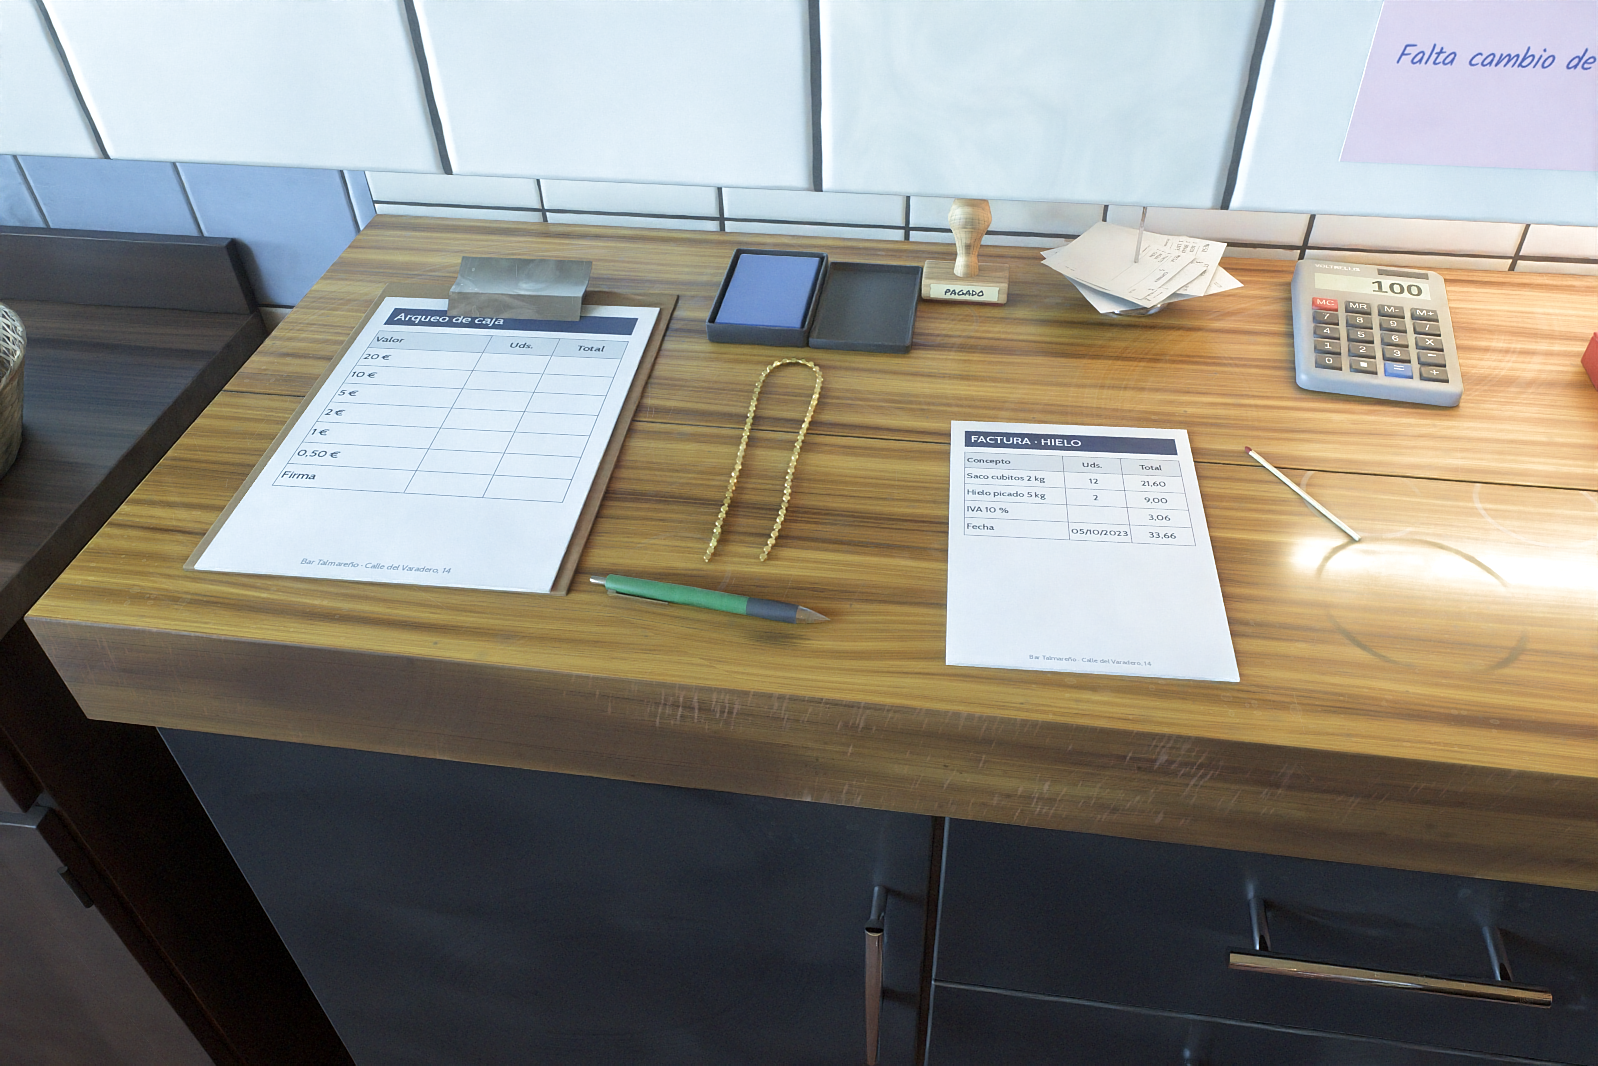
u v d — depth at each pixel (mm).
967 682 627
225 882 1157
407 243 993
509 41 449
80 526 918
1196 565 683
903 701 618
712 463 767
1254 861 688
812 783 670
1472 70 403
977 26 419
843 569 692
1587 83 400
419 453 775
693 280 935
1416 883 679
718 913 817
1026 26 417
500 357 855
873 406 807
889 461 763
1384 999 760
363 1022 1025
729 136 460
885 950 815
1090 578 678
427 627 667
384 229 1012
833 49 432
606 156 473
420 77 464
